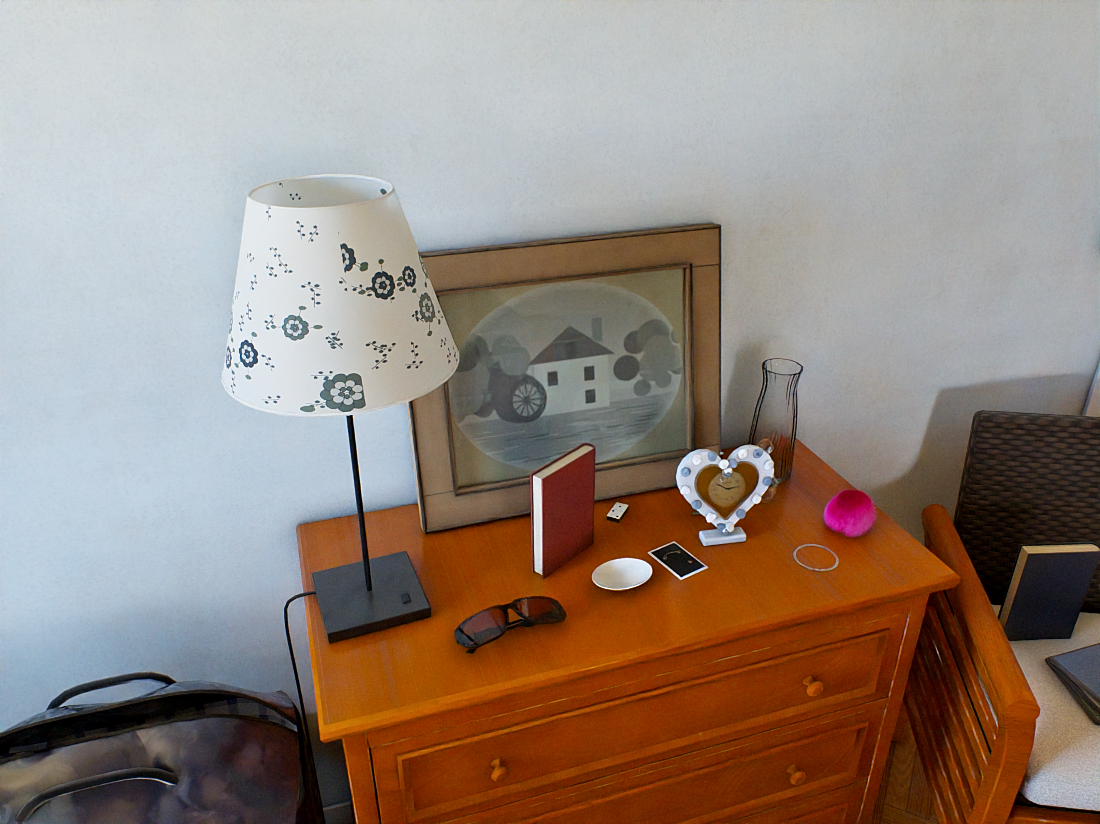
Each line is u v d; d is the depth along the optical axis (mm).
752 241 1425
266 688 1524
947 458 1810
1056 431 1588
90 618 1356
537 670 1101
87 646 1377
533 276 1293
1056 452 1600
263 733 1197
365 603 1189
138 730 1137
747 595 1229
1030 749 1282
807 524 1381
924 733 1743
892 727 1435
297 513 1387
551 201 1285
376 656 1124
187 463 1291
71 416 1207
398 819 1164
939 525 1620
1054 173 1559
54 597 1321
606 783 1266
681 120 1292
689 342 1404
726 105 1304
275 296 910
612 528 1373
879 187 1455
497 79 1183
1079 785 1318
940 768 1603
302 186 1023
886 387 1665
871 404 1673
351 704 1052
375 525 1383
